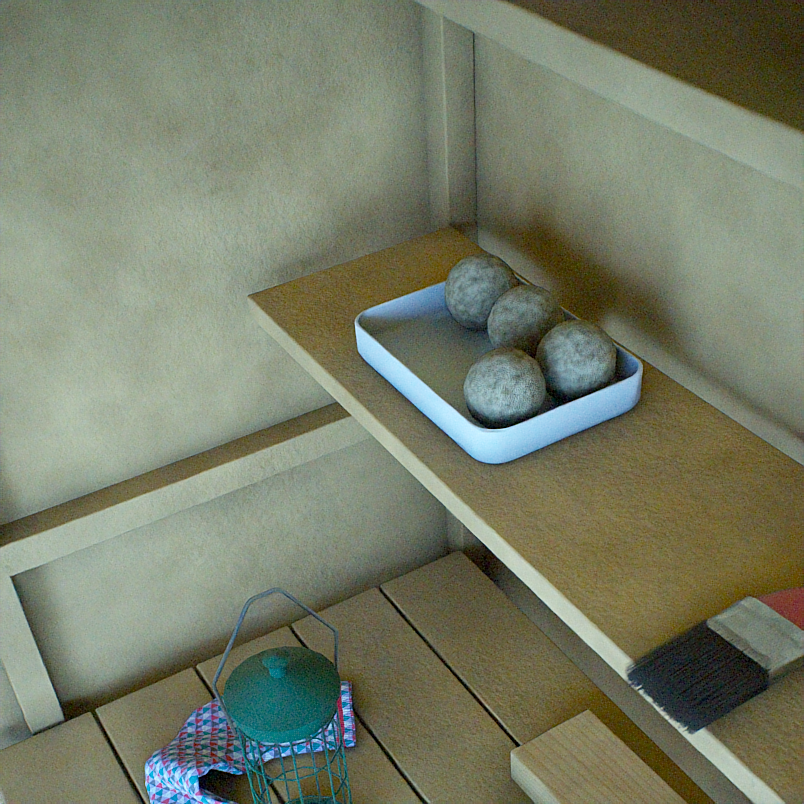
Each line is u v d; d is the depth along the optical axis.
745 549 0.773
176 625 1.282
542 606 1.338
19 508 1.110
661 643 0.696
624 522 0.801
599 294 1.017
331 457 1.257
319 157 1.063
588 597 0.752
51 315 1.023
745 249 0.849
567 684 1.217
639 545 0.784
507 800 1.118
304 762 1.168
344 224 1.111
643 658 0.696
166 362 1.099
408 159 1.108
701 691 0.670
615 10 0.556
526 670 1.235
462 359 0.954
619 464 0.847
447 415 0.869
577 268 1.031
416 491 1.346
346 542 1.336
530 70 0.988
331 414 1.203
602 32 0.540
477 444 0.848
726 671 0.679
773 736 0.663
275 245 1.088
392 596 1.330
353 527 1.329
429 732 1.184
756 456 0.841
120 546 1.189
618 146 0.926
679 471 0.836
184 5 0.942
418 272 1.065
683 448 0.854
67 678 1.250
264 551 1.284
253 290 1.102
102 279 1.027
